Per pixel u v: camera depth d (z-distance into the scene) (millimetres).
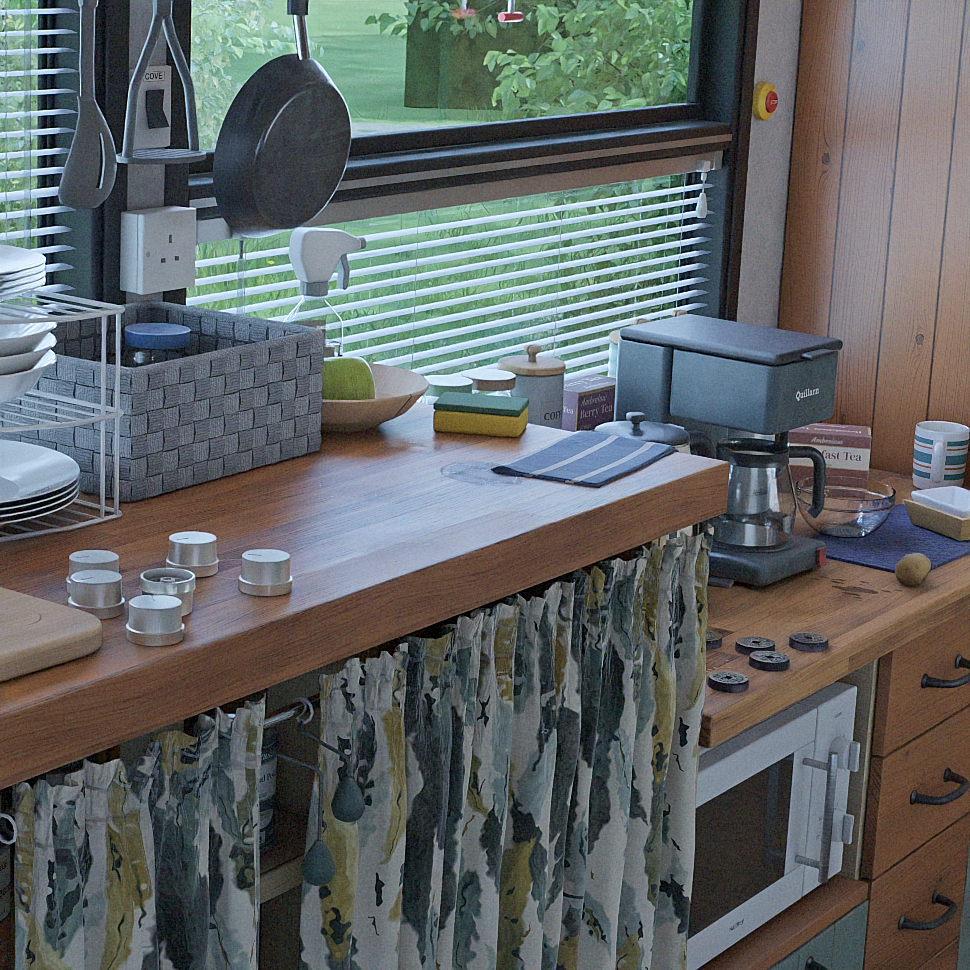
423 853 2197
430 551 2178
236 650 1922
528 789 2330
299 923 2316
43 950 1797
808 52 3808
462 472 2468
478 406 2630
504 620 2247
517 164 3222
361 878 2140
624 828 2506
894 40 3724
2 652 1781
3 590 1930
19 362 2136
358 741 2100
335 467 2466
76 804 1808
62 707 1763
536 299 3366
